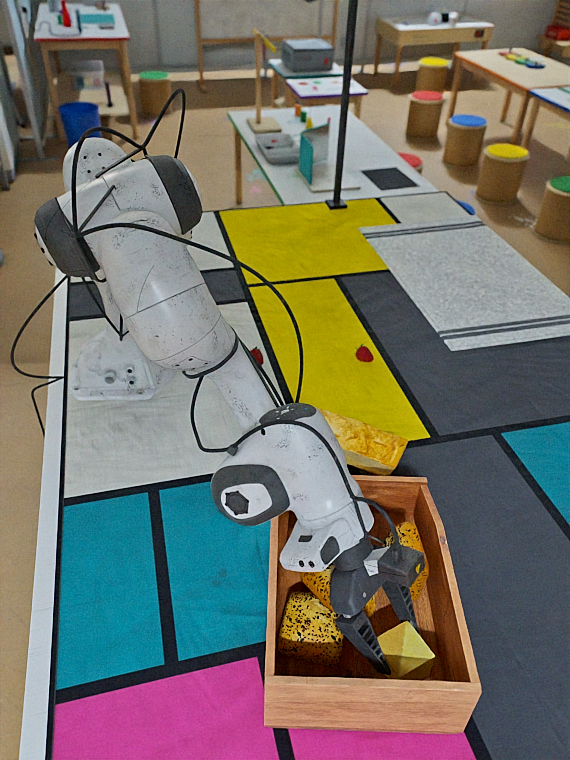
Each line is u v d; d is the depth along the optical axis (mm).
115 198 767
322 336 1461
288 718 774
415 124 5095
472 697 727
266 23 6048
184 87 6225
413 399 1291
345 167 3124
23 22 4756
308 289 1625
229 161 4703
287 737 784
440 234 1880
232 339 795
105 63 6161
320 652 830
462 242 1842
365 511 761
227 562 977
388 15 6541
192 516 1045
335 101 4440
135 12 5964
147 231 708
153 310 711
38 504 2141
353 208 2025
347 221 1948
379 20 6406
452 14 6112
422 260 1751
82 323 1480
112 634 883
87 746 773
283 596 925
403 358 1401
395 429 1220
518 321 1519
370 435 1141
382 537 1010
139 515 1044
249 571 965
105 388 1279
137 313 717
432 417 1249
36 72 5092
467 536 1026
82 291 1592
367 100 6017
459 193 4316
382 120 5548
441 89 6014
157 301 709
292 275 1680
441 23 6276
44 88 5545
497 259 1763
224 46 6328
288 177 3008
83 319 1494
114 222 717
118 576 954
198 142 5009
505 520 1053
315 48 4874
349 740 784
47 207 772
